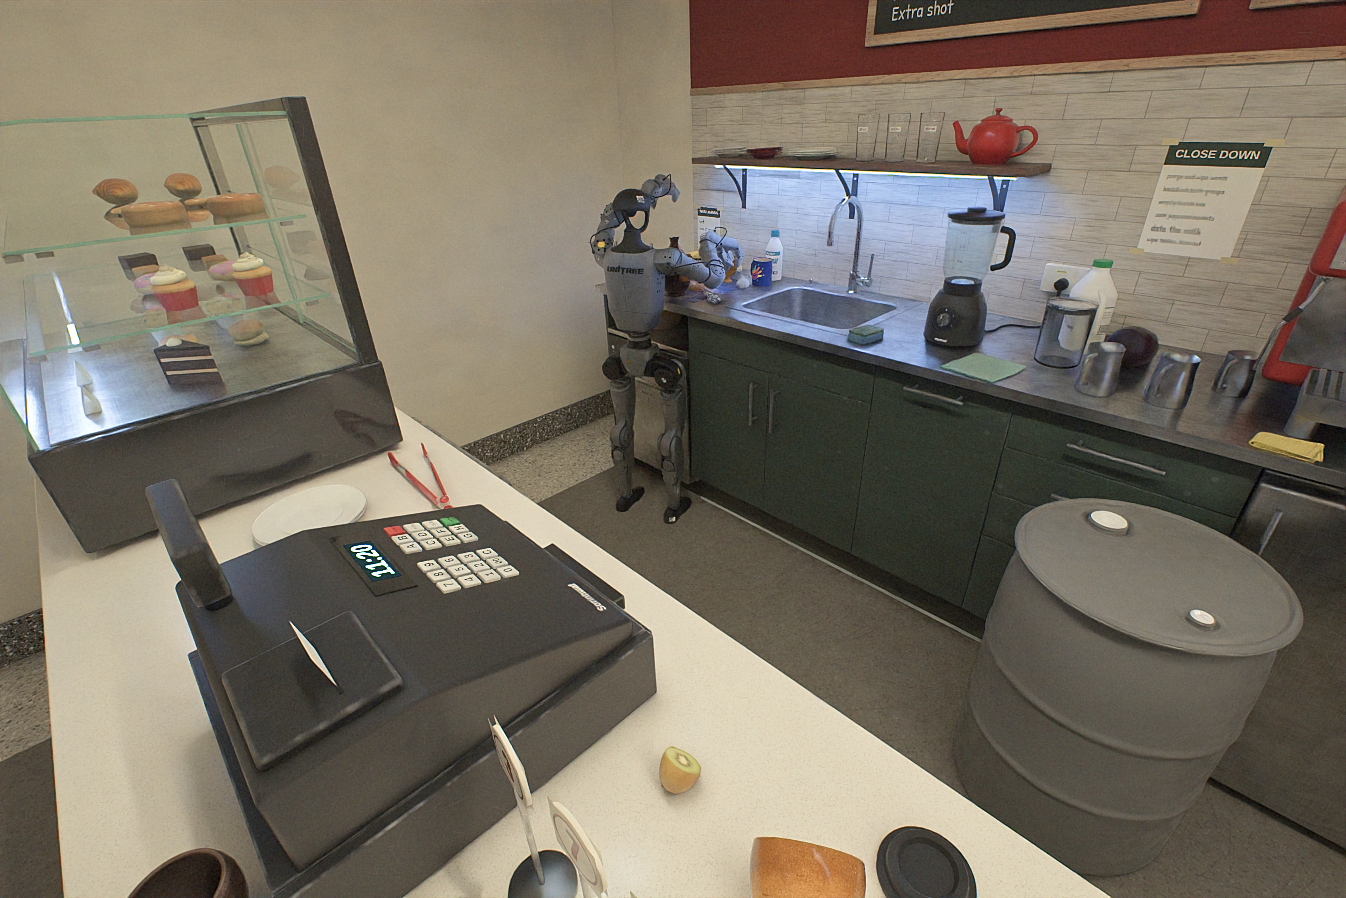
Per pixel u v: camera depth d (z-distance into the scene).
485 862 0.575
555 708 0.609
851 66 2.113
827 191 2.351
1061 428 1.518
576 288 3.167
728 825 0.598
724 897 0.543
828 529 2.208
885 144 2.131
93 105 1.769
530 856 0.574
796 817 0.603
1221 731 1.112
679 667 0.772
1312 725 1.324
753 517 2.580
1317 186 1.441
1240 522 1.295
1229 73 1.478
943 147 2.001
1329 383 1.227
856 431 1.966
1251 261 1.571
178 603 0.906
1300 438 1.265
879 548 2.071
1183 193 1.617
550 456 3.184
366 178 2.329
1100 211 1.762
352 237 2.363
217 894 0.483
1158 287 1.729
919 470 1.852
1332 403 1.171
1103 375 1.451
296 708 0.481
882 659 1.944
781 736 0.682
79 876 0.573
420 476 1.210
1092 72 1.663
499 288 2.865
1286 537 1.242
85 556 1.015
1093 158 1.730
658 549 2.475
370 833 0.504
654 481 2.933
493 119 2.590
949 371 1.645
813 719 0.699
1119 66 1.611
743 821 0.601
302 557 0.669
